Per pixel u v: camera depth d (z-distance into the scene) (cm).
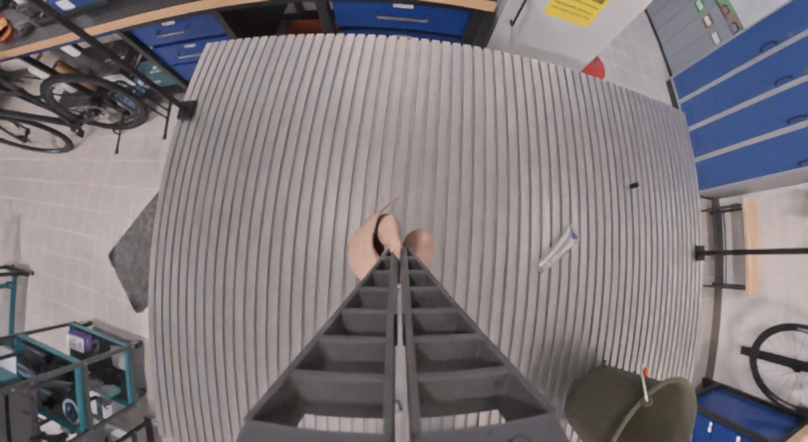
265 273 56.7
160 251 54.1
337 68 67.1
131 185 130.9
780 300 102.6
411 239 33.5
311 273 57.8
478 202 63.6
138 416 106.2
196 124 60.5
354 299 8.9
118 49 104.0
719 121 134.7
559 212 65.3
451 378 5.5
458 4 69.9
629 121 72.9
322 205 60.4
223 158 59.5
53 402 63.5
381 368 7.0
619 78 178.3
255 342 54.7
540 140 67.8
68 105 113.2
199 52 91.0
